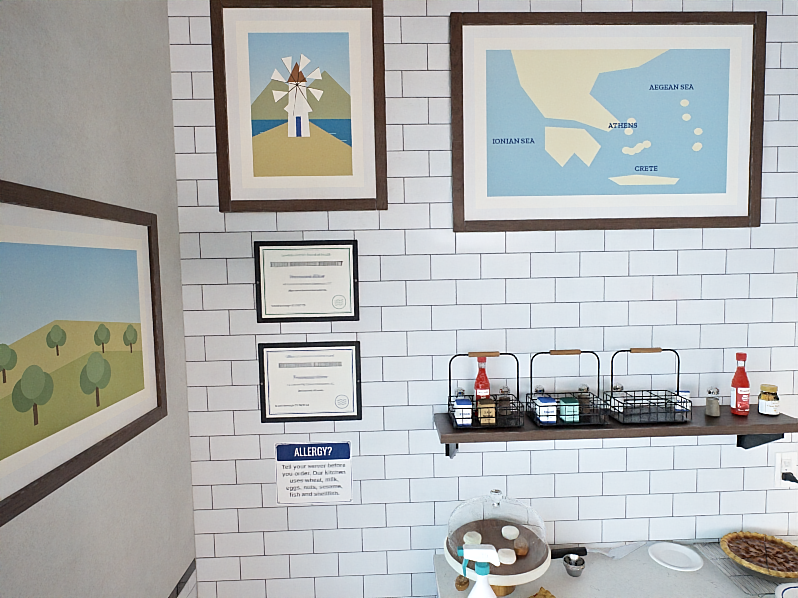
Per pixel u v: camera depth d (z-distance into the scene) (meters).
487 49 1.492
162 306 1.396
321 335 1.553
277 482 1.578
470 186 1.520
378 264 1.544
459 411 1.419
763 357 1.608
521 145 1.516
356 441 1.580
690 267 1.579
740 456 1.629
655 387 1.603
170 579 1.410
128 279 1.192
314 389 1.557
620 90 1.515
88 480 1.042
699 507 1.637
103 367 1.081
